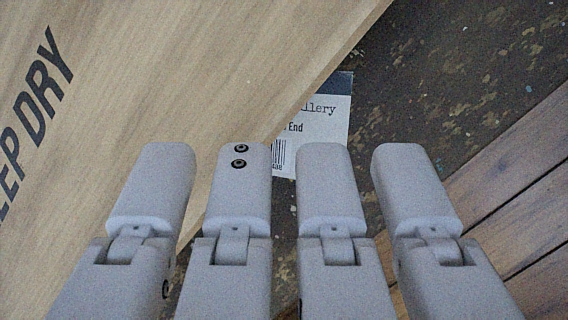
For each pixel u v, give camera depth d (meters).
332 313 0.060
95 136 0.196
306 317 0.061
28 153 0.228
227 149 0.099
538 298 0.981
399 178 0.090
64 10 0.198
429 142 0.233
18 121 0.229
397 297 1.158
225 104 0.156
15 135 0.232
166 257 0.076
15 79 0.227
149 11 0.170
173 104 0.169
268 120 0.147
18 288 0.250
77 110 0.201
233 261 0.073
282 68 0.142
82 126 0.201
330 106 0.261
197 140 0.164
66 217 0.216
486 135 0.218
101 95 0.191
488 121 0.217
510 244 0.999
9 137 0.236
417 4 0.229
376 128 0.248
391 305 0.062
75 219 0.212
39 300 0.239
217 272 0.067
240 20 0.148
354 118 0.254
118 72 0.184
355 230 0.082
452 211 0.082
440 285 0.065
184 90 0.165
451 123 0.226
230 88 0.154
